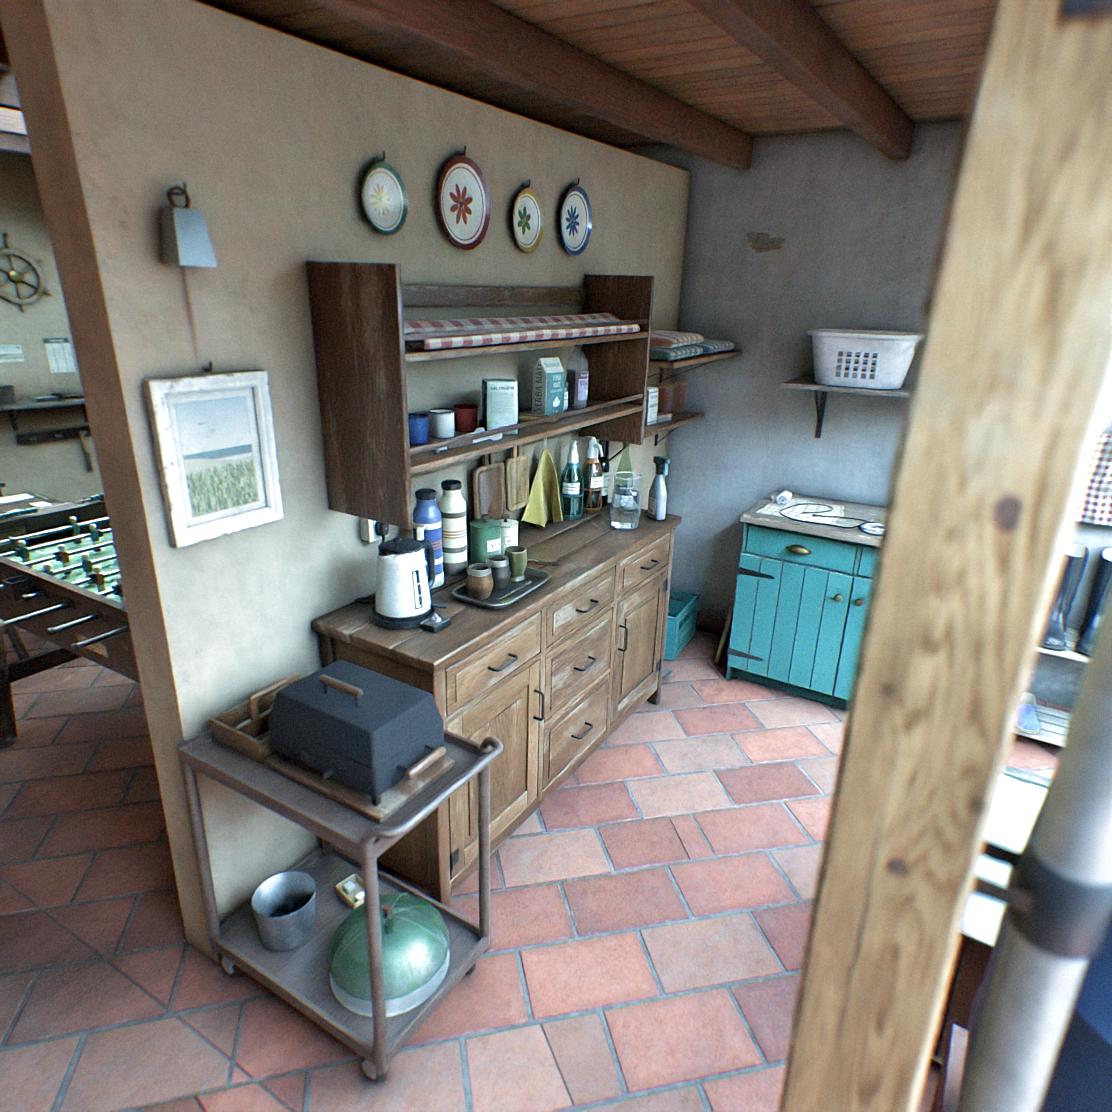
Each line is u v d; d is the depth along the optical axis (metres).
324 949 2.025
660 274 3.546
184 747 1.823
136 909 2.302
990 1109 0.919
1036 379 0.649
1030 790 1.870
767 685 3.649
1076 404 0.640
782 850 2.601
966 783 0.778
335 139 1.880
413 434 2.169
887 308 3.316
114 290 1.518
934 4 1.804
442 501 2.400
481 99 2.814
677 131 2.776
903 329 3.307
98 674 3.601
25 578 2.445
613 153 2.977
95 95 1.428
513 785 2.445
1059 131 0.598
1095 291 0.613
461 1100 1.798
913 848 0.829
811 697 3.546
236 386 1.766
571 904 2.348
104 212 1.477
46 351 4.860
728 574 4.077
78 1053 1.898
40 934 2.218
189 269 1.636
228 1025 1.961
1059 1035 0.869
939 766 0.788
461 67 2.402
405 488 1.918
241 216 1.712
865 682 0.803
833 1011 0.947
